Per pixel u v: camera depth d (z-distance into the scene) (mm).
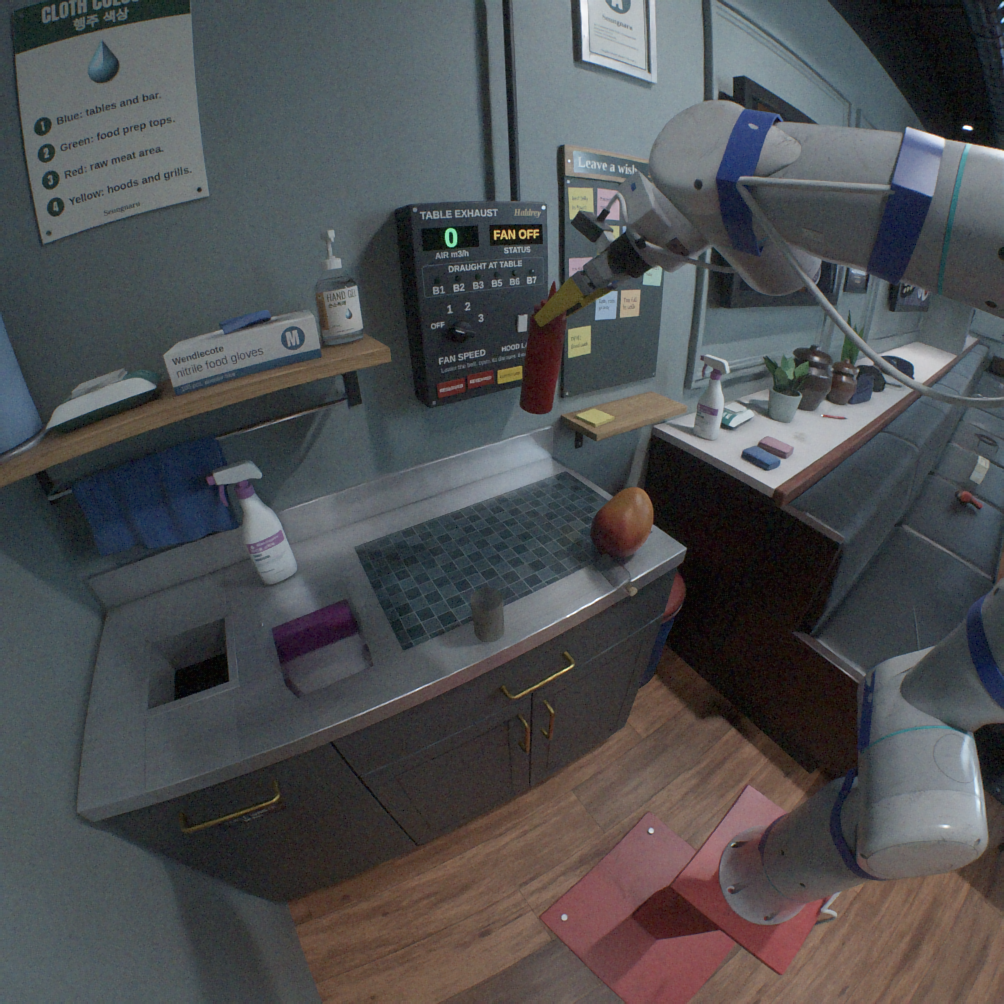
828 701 1019
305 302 717
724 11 741
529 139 758
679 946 753
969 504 1558
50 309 469
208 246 579
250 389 549
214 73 433
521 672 753
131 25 312
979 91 1418
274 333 567
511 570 824
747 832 494
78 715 508
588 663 881
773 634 1171
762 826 500
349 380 829
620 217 949
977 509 1517
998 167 110
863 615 1130
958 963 436
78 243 452
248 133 517
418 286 734
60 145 355
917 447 1367
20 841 258
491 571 824
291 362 600
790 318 1599
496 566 835
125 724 509
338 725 559
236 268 623
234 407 734
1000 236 122
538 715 887
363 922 854
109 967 252
